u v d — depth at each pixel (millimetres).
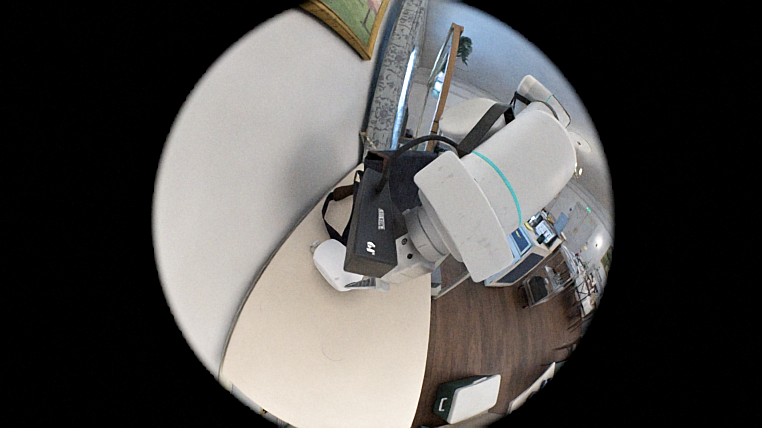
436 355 665
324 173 536
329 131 448
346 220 448
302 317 202
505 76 753
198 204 73
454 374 493
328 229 375
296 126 273
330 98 345
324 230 397
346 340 190
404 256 141
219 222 129
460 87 2113
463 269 1388
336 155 587
